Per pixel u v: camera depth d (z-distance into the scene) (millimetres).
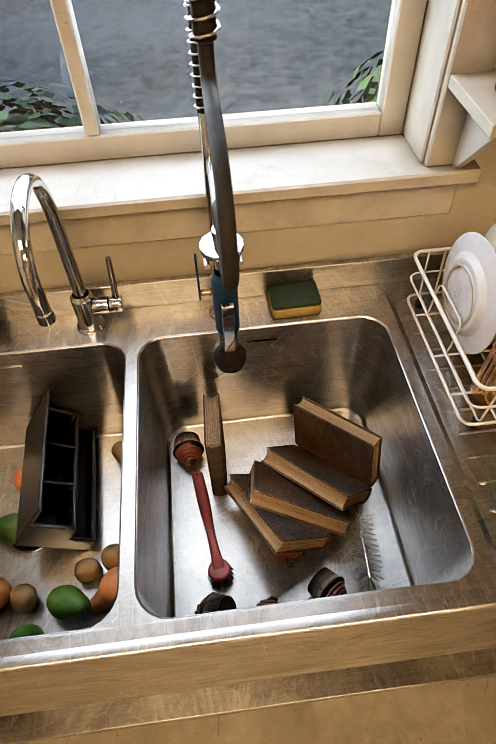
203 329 1036
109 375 1086
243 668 842
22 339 1032
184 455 1131
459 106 853
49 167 961
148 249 1007
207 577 1014
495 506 802
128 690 866
